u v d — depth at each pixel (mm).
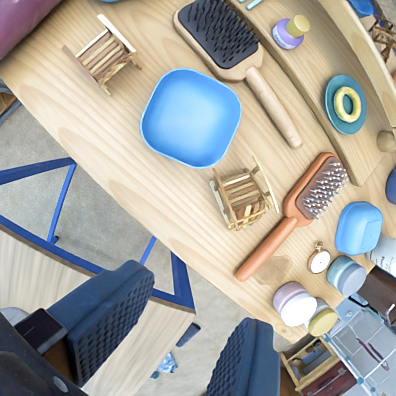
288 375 1707
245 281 337
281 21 206
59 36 207
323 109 261
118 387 387
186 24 211
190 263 313
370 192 337
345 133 259
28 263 283
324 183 290
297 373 1713
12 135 934
